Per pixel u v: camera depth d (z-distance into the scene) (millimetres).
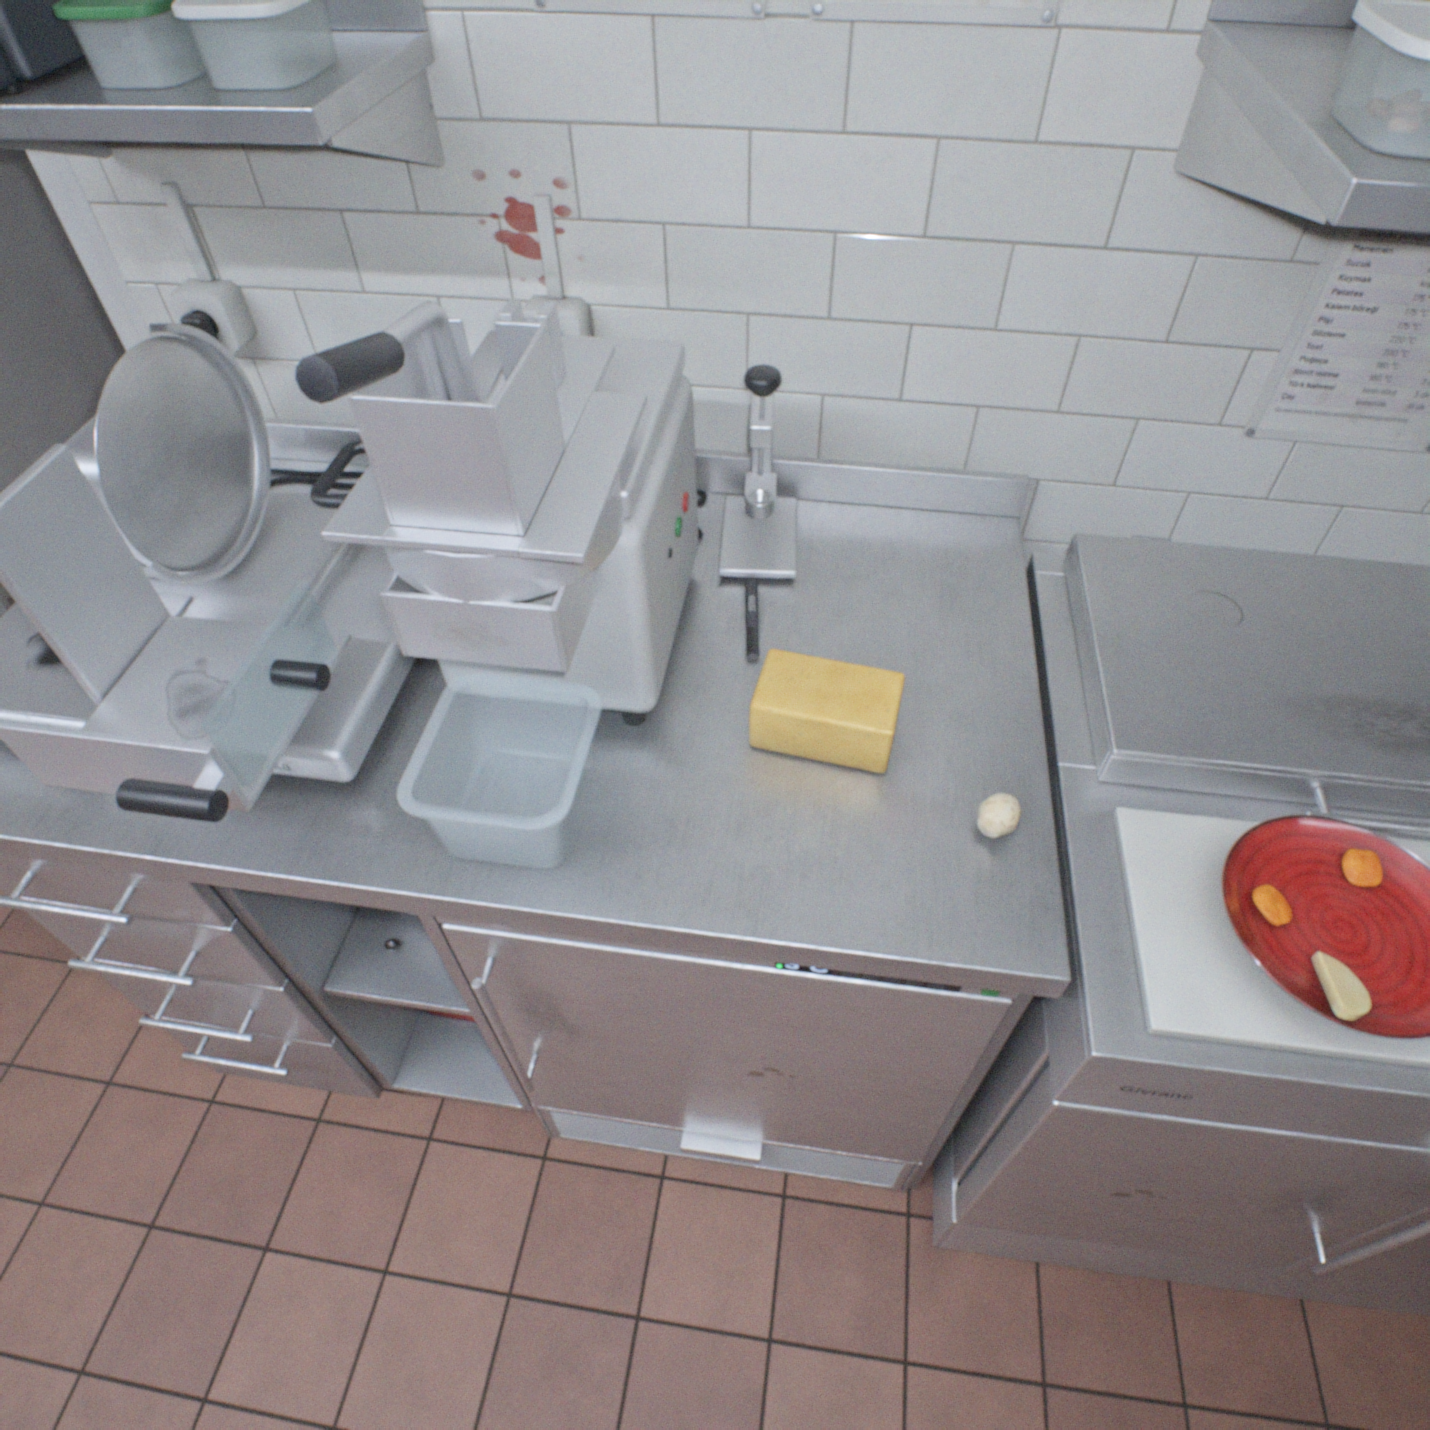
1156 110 899
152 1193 1489
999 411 1169
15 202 2021
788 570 1143
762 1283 1404
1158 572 1122
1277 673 1007
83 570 843
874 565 1179
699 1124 1334
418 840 903
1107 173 948
